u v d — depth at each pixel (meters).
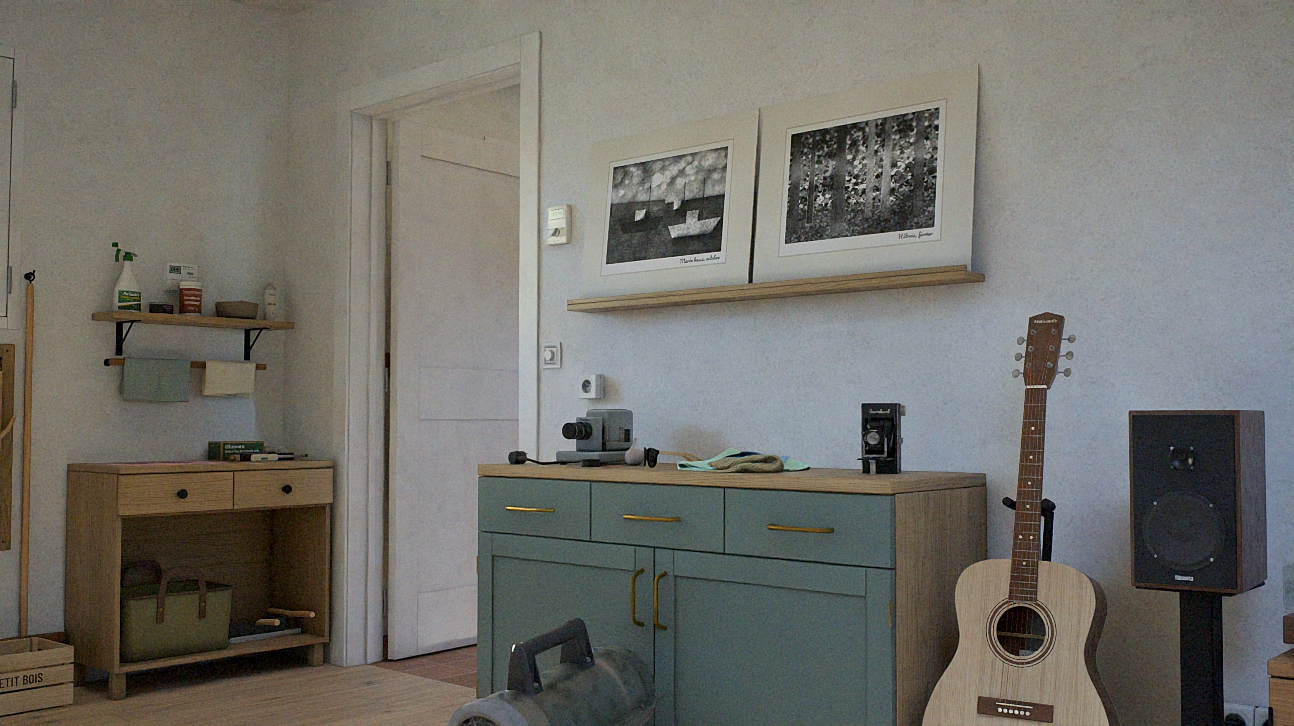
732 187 3.365
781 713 2.710
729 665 2.810
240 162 4.759
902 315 3.031
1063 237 2.763
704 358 3.444
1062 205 2.767
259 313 4.801
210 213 4.660
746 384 3.344
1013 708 2.425
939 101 2.970
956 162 2.915
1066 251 2.758
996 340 2.863
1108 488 2.677
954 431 2.927
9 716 3.723
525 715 2.540
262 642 4.413
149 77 4.496
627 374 3.637
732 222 3.347
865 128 3.102
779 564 2.720
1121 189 2.679
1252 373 2.488
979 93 2.912
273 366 4.839
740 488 2.818
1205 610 2.266
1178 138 2.601
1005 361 2.847
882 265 3.011
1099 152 2.714
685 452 3.479
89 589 4.076
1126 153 2.674
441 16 4.280
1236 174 2.521
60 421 4.225
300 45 4.871
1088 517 2.704
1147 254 2.637
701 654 2.866
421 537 4.749
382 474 4.664
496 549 3.343
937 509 2.678
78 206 4.292
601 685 2.733
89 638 4.065
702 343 3.451
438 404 4.827
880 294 3.074
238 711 3.828
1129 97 2.674
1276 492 2.451
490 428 5.063
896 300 3.044
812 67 3.233
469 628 4.927
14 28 4.147
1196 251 2.569
